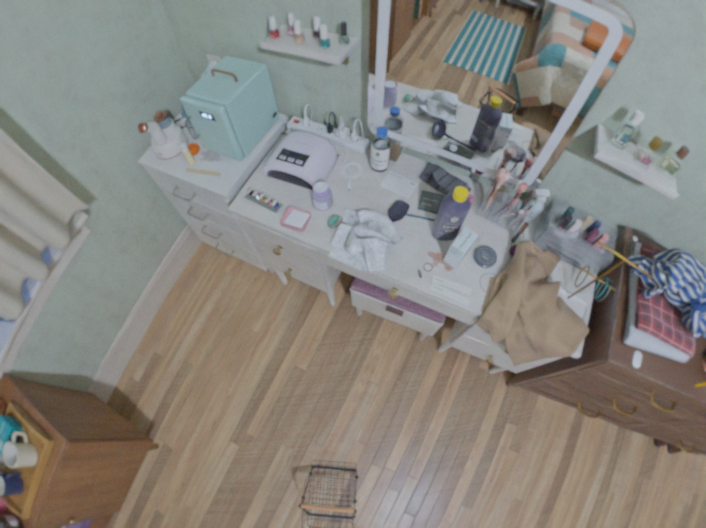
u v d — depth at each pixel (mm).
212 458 1491
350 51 894
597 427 1540
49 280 1043
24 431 823
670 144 720
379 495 1445
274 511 1406
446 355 1701
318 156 1128
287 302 1800
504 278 1019
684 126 656
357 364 1684
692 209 833
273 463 1495
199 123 1081
